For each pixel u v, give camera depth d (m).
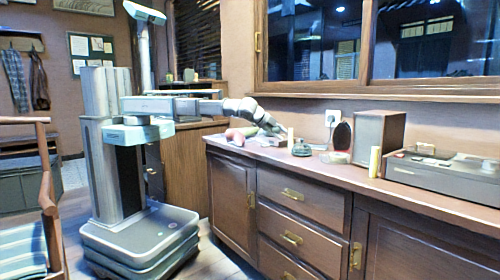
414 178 0.733
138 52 3.861
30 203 2.182
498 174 0.618
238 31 1.827
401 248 0.718
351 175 0.848
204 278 1.401
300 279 1.054
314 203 0.944
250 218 1.296
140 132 1.285
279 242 1.133
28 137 3.320
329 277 0.934
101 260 1.363
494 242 0.550
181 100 1.127
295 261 1.069
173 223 1.455
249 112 0.966
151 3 3.106
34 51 3.325
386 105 1.080
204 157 1.973
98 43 3.830
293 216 1.045
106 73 1.333
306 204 0.976
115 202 1.433
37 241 1.001
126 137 1.242
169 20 2.773
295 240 1.047
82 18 3.673
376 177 0.824
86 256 1.437
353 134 0.933
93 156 1.369
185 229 1.438
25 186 2.147
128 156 1.488
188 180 1.913
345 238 0.858
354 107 1.197
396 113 0.869
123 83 1.439
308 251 0.998
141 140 1.295
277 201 1.109
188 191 1.926
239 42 1.833
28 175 2.143
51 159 2.329
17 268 0.844
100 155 1.358
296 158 1.061
